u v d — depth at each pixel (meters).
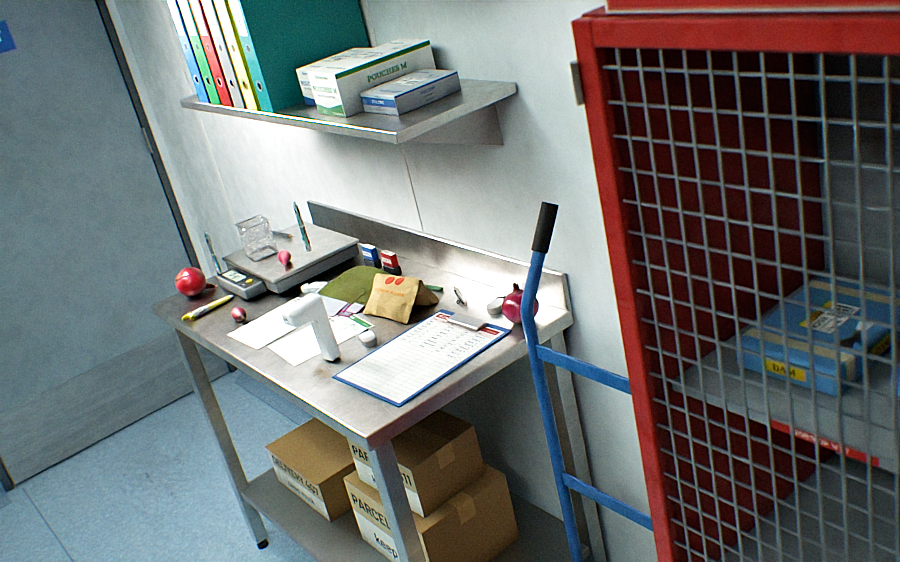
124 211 3.561
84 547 3.076
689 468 1.316
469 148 2.051
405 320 2.105
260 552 2.858
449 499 2.209
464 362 1.892
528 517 2.396
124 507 3.238
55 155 3.364
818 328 1.207
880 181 1.297
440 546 2.167
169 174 3.639
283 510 2.647
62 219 3.425
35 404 3.498
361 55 1.938
